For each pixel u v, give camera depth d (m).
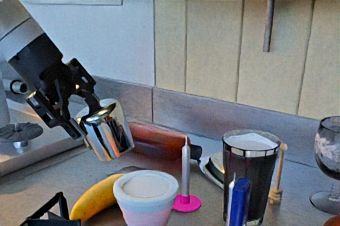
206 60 0.846
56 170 0.759
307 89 0.722
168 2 0.853
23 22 0.543
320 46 0.677
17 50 0.537
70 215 0.610
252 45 0.762
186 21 0.845
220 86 0.847
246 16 0.747
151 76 0.965
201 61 0.855
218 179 0.696
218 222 0.587
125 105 1.050
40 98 0.544
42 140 0.890
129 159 0.802
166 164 0.777
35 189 0.689
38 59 0.547
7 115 0.984
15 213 0.617
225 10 0.771
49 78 0.573
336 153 0.551
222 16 0.781
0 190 0.688
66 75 0.594
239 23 0.762
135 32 0.945
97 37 1.041
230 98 0.842
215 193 0.668
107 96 1.086
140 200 0.464
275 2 0.700
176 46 0.885
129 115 1.055
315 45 0.683
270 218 0.594
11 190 0.687
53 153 0.816
